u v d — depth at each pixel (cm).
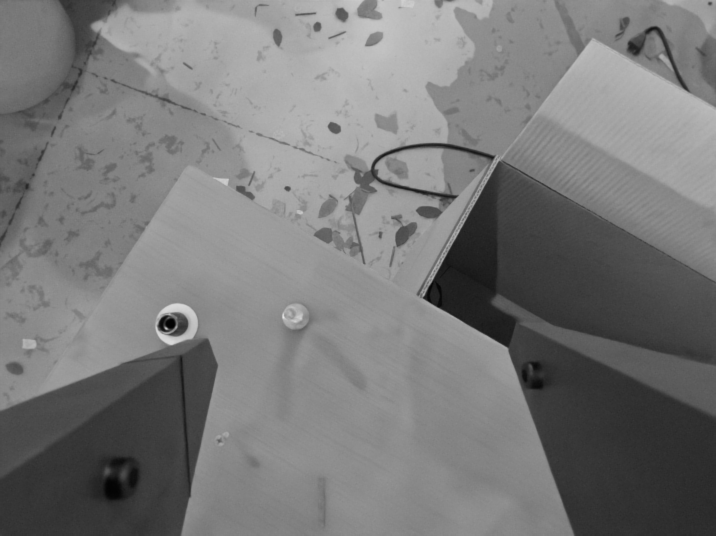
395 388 29.2
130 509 7.2
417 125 111.9
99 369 28.4
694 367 7.2
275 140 109.5
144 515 7.7
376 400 29.0
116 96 108.6
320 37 113.3
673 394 6.1
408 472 28.6
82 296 102.7
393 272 107.2
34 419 6.3
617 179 50.0
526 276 86.5
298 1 114.1
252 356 29.0
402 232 108.3
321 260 29.9
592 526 8.2
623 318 79.9
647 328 78.2
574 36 117.1
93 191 105.6
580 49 116.8
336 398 28.9
